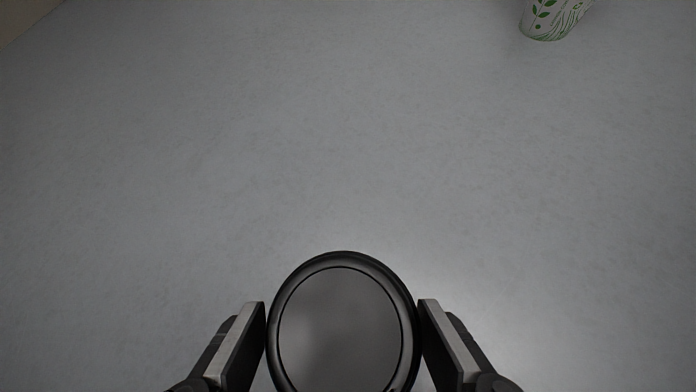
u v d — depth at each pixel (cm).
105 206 26.5
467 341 8.7
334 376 8.9
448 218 21.5
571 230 19.9
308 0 39.1
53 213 26.9
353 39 33.6
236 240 23.0
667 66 25.7
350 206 23.1
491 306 18.3
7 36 83.4
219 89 32.5
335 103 29.0
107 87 35.6
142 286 22.2
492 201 21.7
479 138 24.6
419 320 10.2
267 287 20.8
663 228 19.2
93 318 21.5
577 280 18.4
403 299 9.5
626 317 17.1
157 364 19.3
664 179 20.8
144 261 23.2
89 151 30.4
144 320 20.9
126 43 40.1
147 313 21.1
